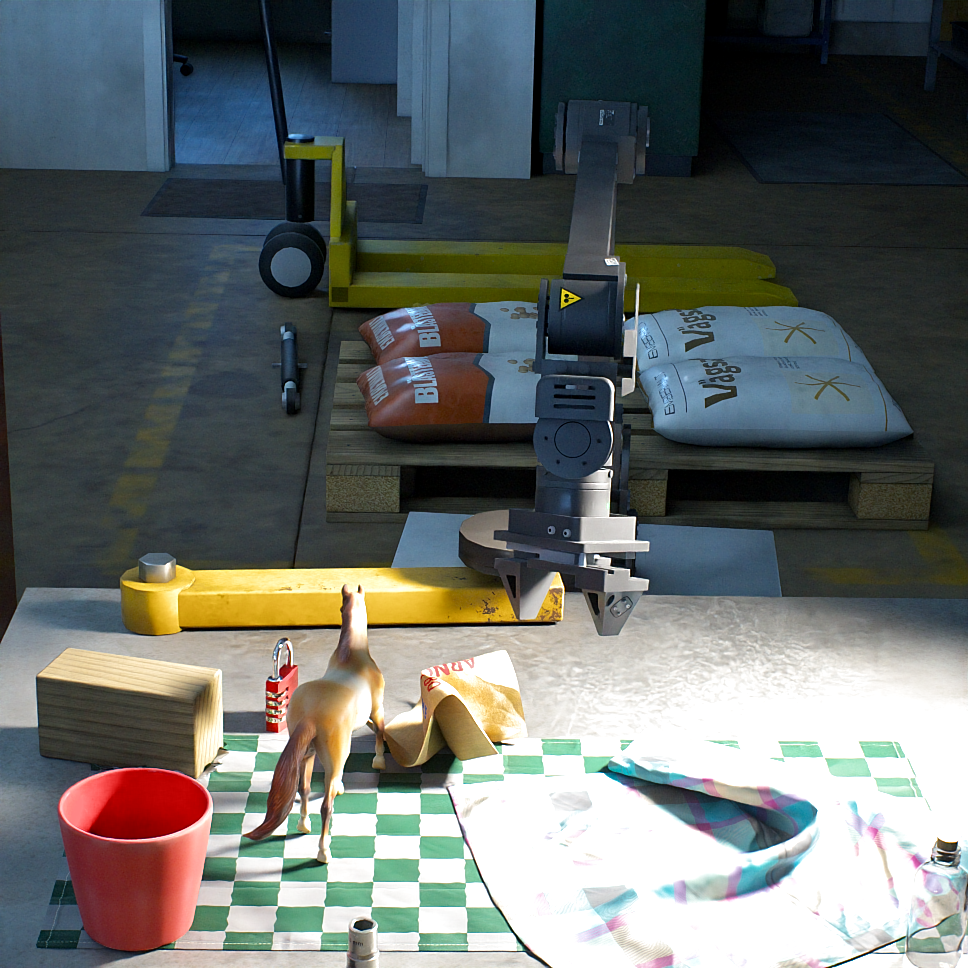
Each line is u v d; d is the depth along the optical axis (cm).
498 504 413.5
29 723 175.9
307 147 555.5
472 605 196.2
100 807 147.5
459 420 405.3
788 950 145.4
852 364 426.9
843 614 202.5
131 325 537.5
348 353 467.9
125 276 585.0
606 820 162.2
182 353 514.8
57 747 169.3
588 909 149.4
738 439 408.4
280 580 196.0
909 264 623.3
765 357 428.1
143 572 193.8
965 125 855.0
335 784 154.0
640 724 178.7
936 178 745.5
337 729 152.6
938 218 685.2
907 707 183.3
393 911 149.2
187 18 1024.9
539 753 173.0
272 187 700.7
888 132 831.4
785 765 171.7
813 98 909.7
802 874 155.2
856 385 414.6
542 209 682.1
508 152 725.7
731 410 406.8
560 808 163.8
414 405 403.7
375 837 159.1
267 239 576.8
